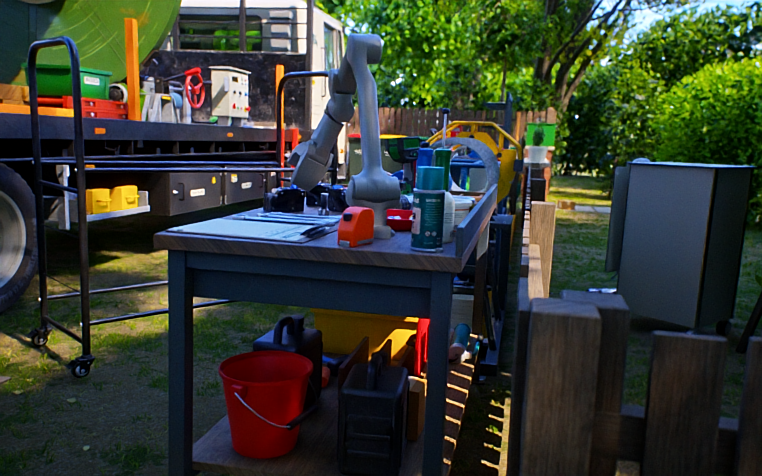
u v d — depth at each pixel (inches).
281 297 57.04
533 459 36.77
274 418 60.91
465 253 53.31
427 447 54.29
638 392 102.91
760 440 35.68
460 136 141.67
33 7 196.58
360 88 60.91
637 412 38.18
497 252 169.77
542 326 35.54
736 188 130.54
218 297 58.36
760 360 35.06
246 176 236.27
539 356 35.82
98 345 114.30
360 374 61.41
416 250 52.84
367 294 55.27
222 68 214.50
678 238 130.09
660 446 36.92
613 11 501.78
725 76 325.33
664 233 132.14
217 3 300.06
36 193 110.62
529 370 36.10
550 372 35.83
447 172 85.45
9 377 99.55
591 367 35.31
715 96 323.68
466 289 113.68
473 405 94.31
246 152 228.65
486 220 79.21
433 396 53.52
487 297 113.46
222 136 209.36
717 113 315.13
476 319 103.24
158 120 191.11
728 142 322.17
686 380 36.09
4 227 133.56
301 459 62.10
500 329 127.37
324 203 71.31
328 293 56.03
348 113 70.83
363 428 58.23
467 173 244.31
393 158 76.37
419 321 74.63
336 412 72.59
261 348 69.73
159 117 190.89
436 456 54.24
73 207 152.98
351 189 58.33
